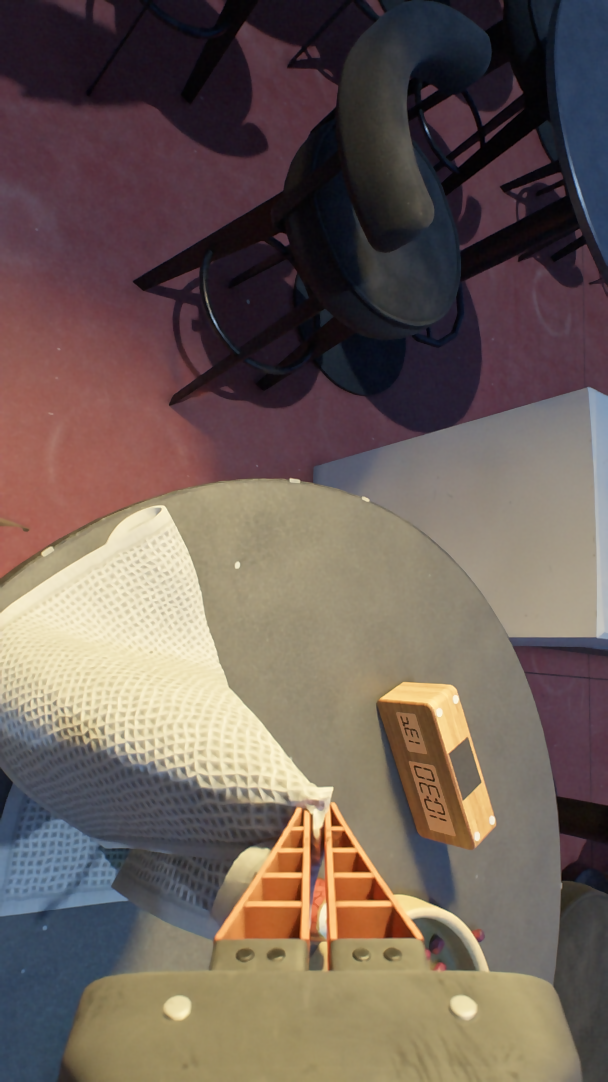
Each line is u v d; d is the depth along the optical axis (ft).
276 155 6.777
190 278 5.962
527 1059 0.448
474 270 5.992
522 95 7.007
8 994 1.441
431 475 5.493
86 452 5.185
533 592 4.656
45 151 5.229
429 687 2.171
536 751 2.769
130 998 0.496
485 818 2.152
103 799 1.133
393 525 2.364
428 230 4.444
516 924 2.567
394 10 3.431
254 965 0.560
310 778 2.016
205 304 4.933
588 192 4.132
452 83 3.975
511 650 2.732
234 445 6.075
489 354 8.818
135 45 5.853
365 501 2.287
